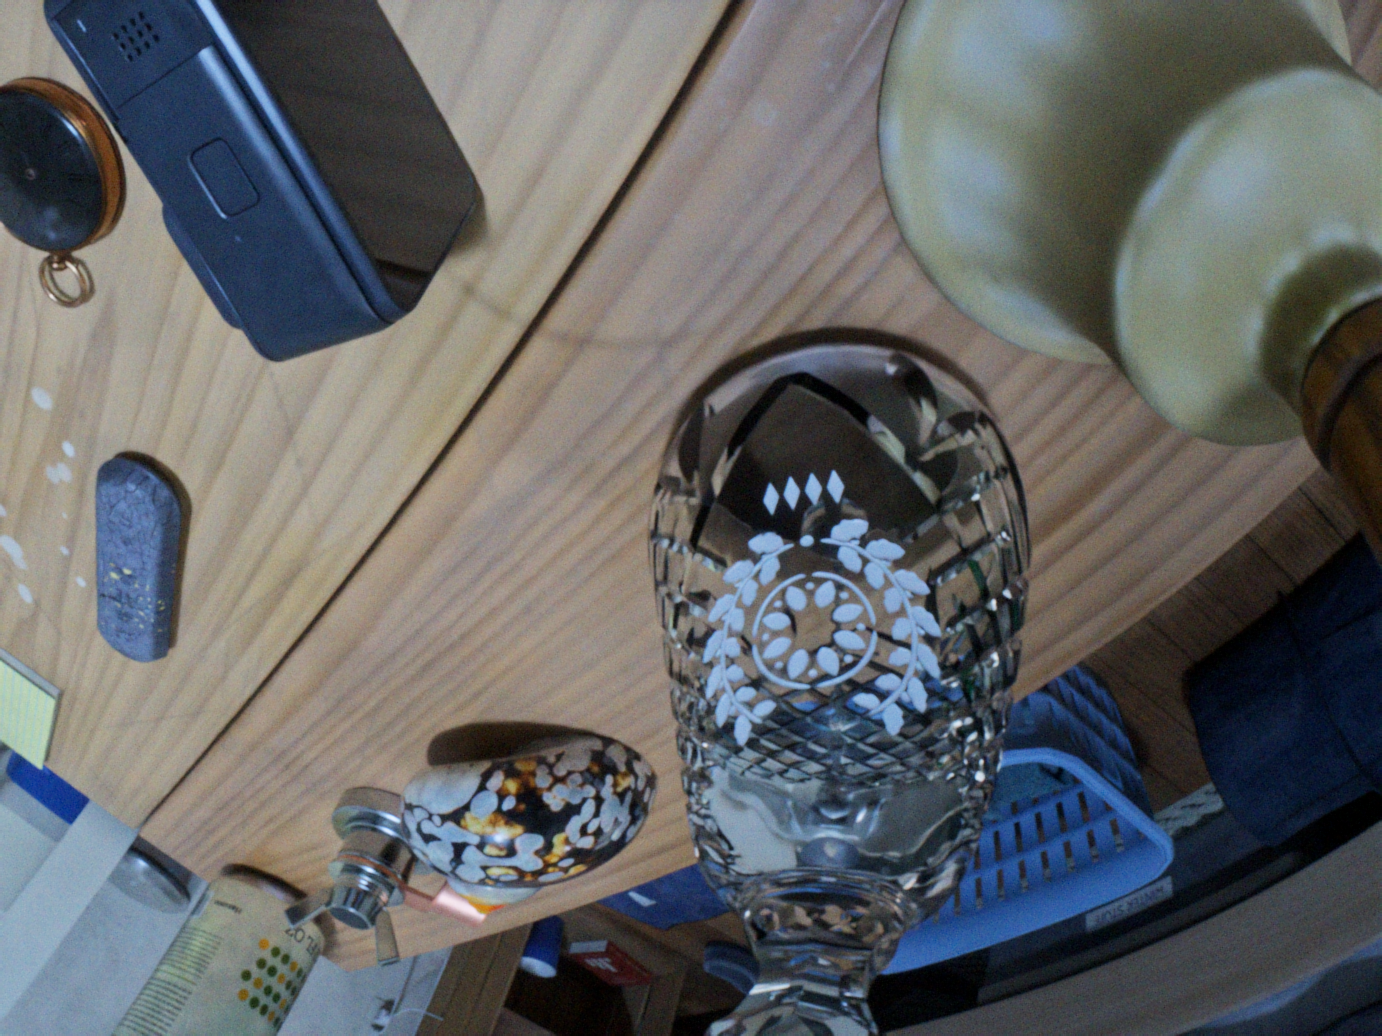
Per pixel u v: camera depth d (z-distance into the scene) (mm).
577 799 185
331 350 188
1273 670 407
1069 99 64
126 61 116
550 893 253
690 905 1269
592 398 155
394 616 222
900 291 110
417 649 224
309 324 123
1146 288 52
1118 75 56
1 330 255
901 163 97
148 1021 317
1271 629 435
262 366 202
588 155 133
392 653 231
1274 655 414
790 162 113
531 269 150
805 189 113
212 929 349
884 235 108
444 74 140
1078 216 63
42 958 397
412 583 212
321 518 219
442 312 166
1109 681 633
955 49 82
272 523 231
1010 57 74
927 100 89
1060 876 588
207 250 127
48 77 192
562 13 123
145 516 242
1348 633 320
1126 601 99
